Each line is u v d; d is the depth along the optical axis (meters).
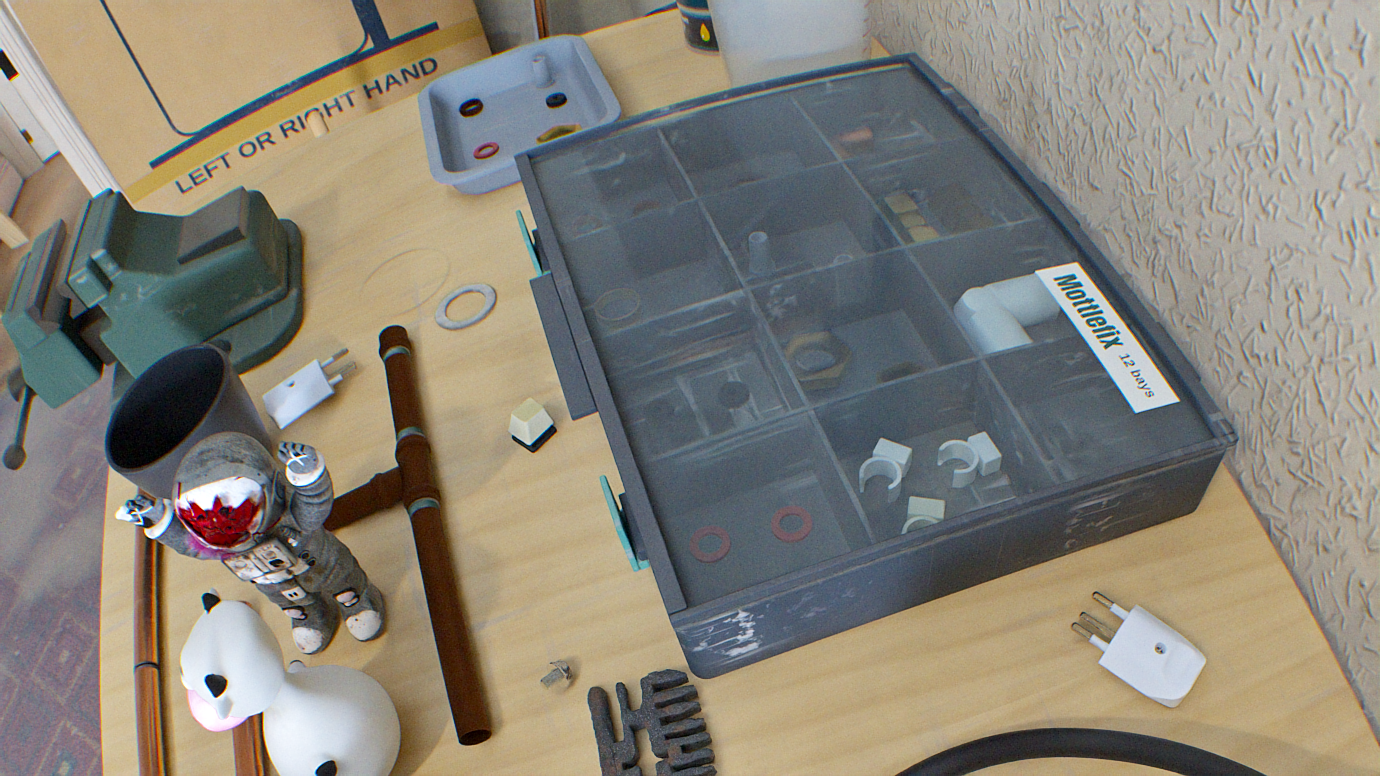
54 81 1.126
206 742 0.439
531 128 0.573
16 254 2.060
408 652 0.442
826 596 0.384
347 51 1.346
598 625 0.436
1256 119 0.318
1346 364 0.346
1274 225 0.348
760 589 0.363
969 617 0.420
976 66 0.530
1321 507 0.410
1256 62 0.295
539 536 0.455
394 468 0.461
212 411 0.406
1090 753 0.376
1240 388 0.438
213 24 1.155
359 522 0.471
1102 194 0.476
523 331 0.504
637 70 0.595
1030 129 0.513
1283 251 0.351
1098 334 0.398
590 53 0.564
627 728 0.408
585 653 0.432
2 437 1.724
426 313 0.520
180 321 0.498
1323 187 0.302
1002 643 0.415
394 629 0.447
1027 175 0.432
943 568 0.395
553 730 0.421
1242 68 0.306
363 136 0.609
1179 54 0.340
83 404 1.700
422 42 1.396
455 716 0.412
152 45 1.125
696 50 0.593
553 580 0.446
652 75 0.590
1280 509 0.448
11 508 1.628
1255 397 0.428
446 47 1.427
